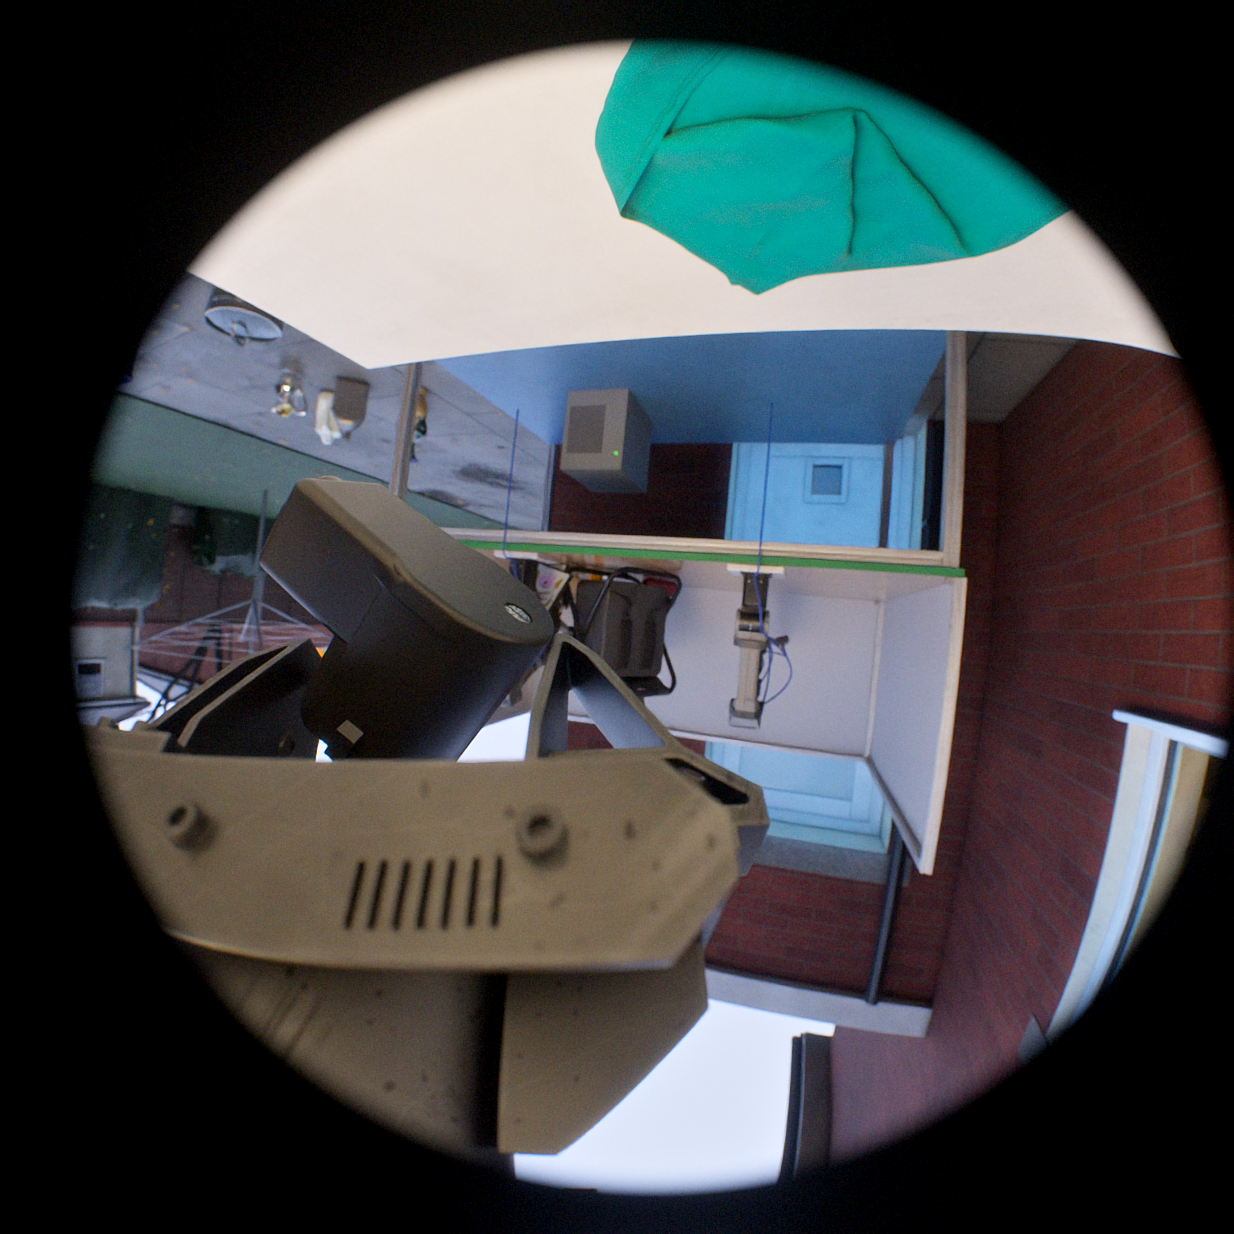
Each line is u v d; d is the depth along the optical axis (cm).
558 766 5.4
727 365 155.2
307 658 11.5
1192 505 92.7
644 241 33.5
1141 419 112.3
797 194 26.1
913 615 156.8
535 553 139.3
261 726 9.7
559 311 43.2
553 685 10.0
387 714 10.1
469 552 12.3
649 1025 6.1
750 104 21.5
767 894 240.7
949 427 112.4
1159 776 107.1
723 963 245.1
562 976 6.5
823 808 257.4
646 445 204.1
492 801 5.0
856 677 213.4
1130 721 107.6
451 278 38.8
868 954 227.2
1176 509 99.1
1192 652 91.4
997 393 191.2
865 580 136.2
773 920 239.5
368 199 29.3
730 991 238.4
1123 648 119.3
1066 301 32.4
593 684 11.3
